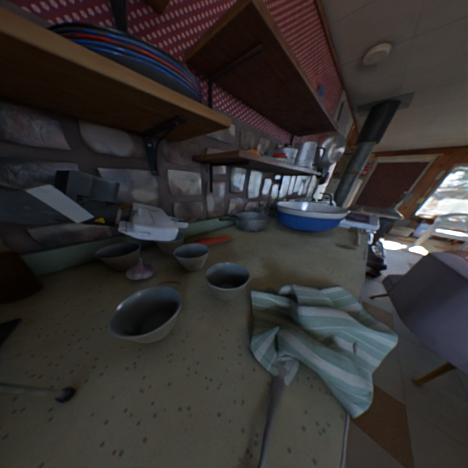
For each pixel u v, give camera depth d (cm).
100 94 19.4
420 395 66.8
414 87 104.2
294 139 90.0
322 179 161.1
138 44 16.7
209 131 32.1
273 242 58.3
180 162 46.1
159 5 28.9
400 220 304.4
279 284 34.2
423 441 54.6
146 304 23.2
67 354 19.1
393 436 55.4
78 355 19.0
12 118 23.8
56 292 28.9
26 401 15.0
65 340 20.7
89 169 33.0
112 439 13.1
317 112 57.5
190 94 23.3
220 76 38.9
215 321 24.5
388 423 58.4
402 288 89.6
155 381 16.9
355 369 17.5
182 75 20.6
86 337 21.2
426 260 80.9
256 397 16.1
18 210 17.2
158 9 29.6
